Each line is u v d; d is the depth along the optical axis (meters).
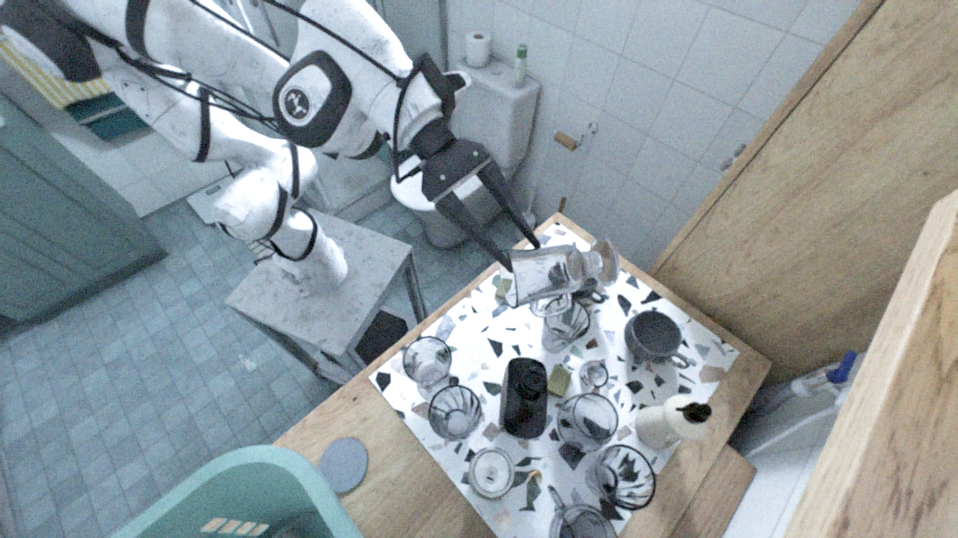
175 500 0.394
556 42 1.331
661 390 0.701
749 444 0.720
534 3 1.303
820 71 0.462
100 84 1.531
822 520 0.138
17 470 1.393
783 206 0.584
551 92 1.480
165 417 1.505
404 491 0.607
